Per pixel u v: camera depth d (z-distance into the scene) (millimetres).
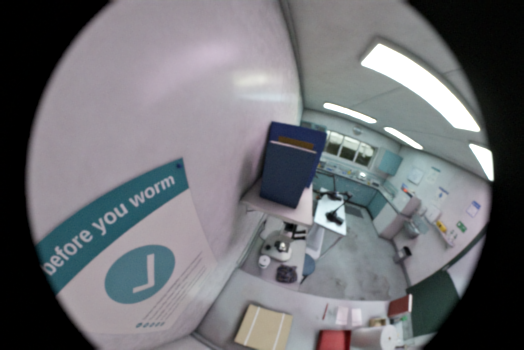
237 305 512
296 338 305
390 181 2382
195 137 180
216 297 531
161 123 113
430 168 884
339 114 2397
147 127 96
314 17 180
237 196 439
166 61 73
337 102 1521
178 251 195
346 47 306
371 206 2640
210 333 305
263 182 453
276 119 623
